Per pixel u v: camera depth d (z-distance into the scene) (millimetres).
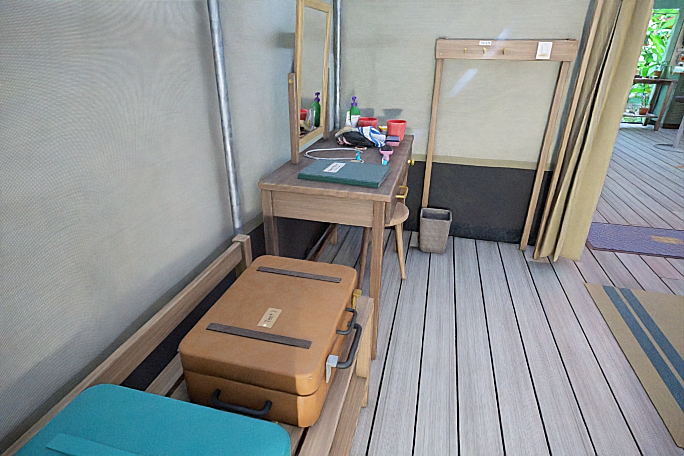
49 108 687
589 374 1575
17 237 662
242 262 1279
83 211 783
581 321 1882
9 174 636
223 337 861
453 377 1551
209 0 1055
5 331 658
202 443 557
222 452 545
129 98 867
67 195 744
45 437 563
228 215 1366
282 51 1649
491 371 1582
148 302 1007
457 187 2538
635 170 4272
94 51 761
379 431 1329
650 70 8066
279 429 579
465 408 1418
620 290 2119
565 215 2150
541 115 2253
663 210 3209
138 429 576
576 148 2044
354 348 963
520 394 1479
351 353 946
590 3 1988
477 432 1330
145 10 888
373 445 1282
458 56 2160
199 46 1102
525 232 2485
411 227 2761
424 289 2113
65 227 746
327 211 1414
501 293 2088
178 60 1017
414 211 2677
